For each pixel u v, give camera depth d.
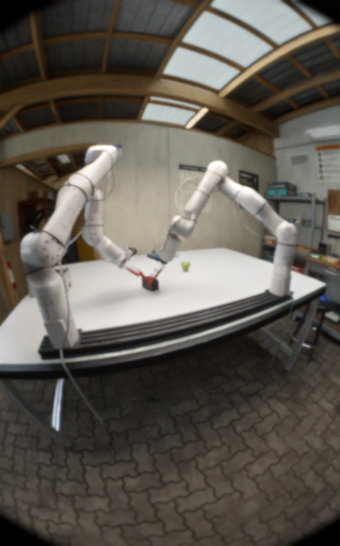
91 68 0.850
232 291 0.873
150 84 1.170
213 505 0.284
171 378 1.276
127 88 1.116
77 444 0.621
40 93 0.755
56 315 0.378
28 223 2.265
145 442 0.728
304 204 2.057
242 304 0.668
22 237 2.174
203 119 2.334
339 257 1.602
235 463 0.540
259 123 1.802
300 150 1.783
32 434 0.560
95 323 0.613
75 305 0.742
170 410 0.982
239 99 1.596
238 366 1.348
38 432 0.600
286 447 0.541
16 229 2.003
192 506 0.293
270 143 2.268
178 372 1.339
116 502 0.288
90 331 0.504
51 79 0.764
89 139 1.335
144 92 1.224
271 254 2.487
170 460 0.608
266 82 1.071
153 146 1.615
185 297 0.827
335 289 1.768
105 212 1.674
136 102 1.726
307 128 1.482
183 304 0.762
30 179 2.341
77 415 0.844
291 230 0.597
